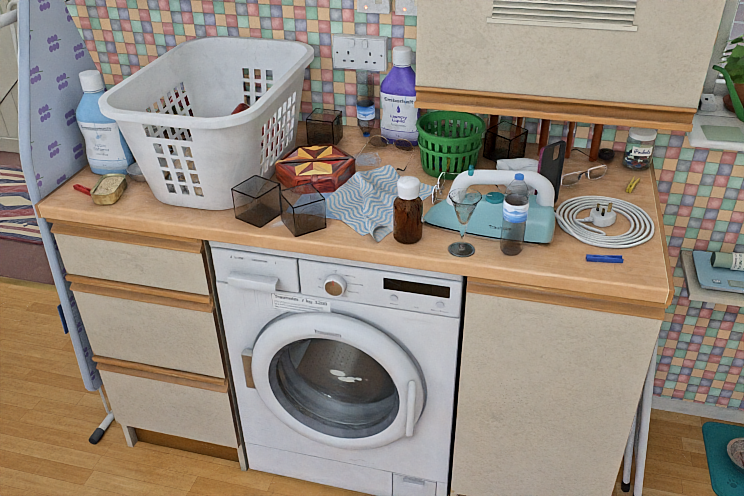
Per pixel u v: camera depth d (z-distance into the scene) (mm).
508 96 1407
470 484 1814
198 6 1881
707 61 1282
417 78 1441
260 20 1859
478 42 1368
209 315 1705
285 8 1823
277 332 1643
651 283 1337
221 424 1939
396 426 1718
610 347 1453
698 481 2021
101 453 2133
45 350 2525
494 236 1462
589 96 1373
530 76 1380
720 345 2066
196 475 2061
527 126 1837
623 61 1319
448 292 1495
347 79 1891
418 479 1888
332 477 1980
